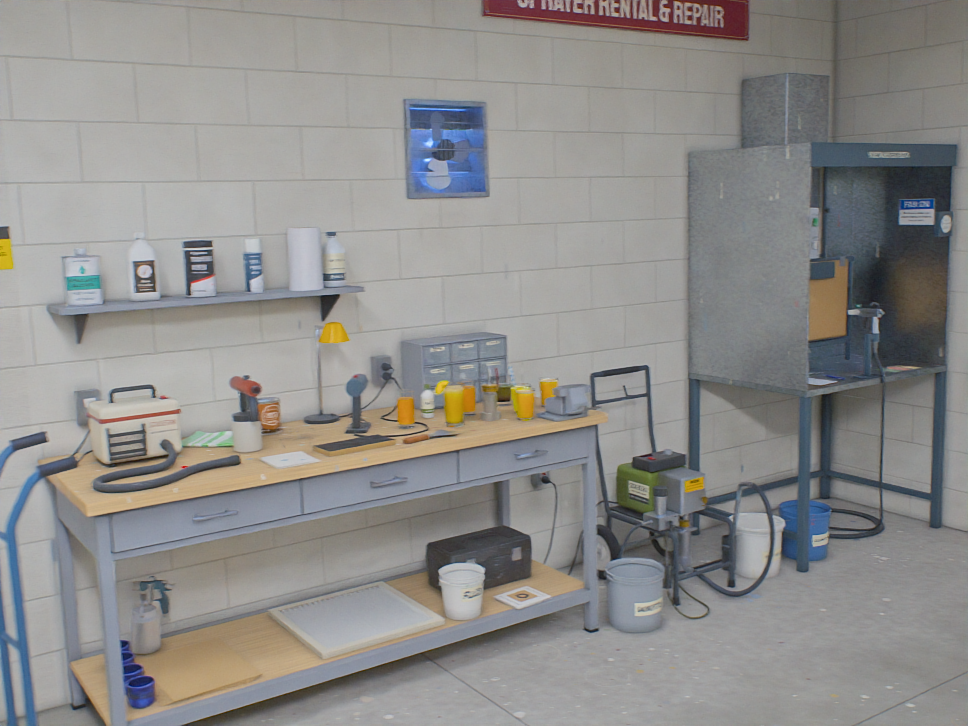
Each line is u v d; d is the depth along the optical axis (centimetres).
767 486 557.6
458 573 395.5
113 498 298.2
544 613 397.6
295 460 335.4
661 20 484.5
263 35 379.4
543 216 459.6
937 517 528.2
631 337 496.7
